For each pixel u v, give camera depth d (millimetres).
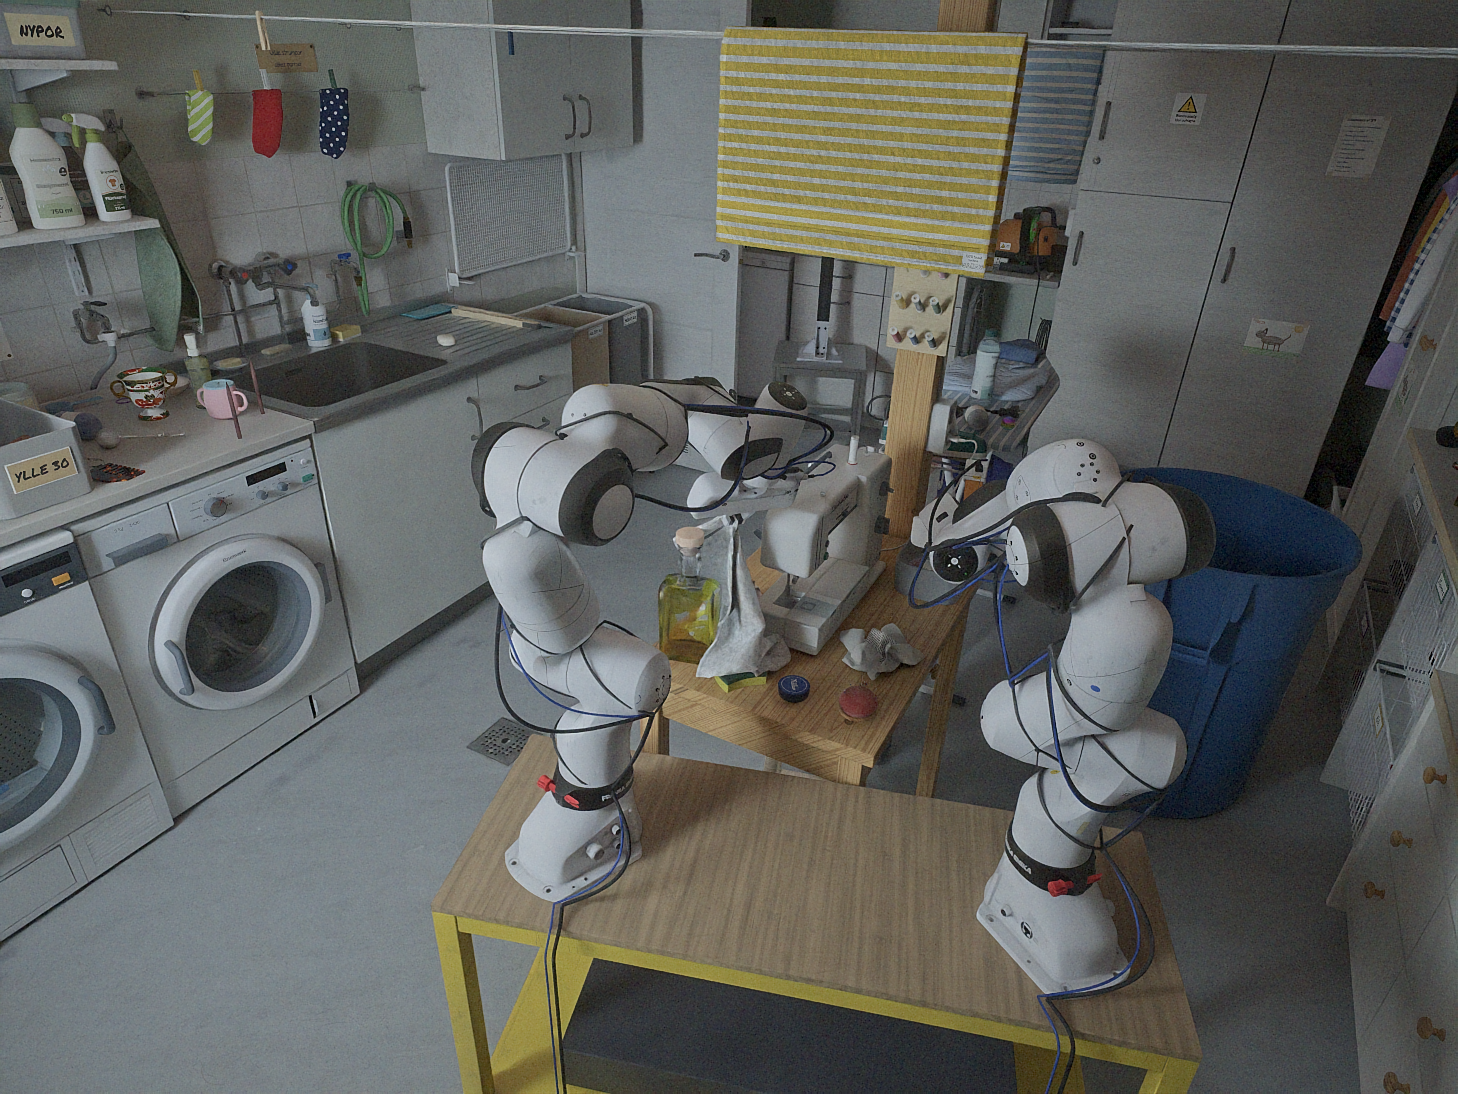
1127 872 1440
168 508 2090
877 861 1441
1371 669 2412
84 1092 1739
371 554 2669
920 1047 1600
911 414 2109
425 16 3003
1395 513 2670
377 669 2906
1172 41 3583
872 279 4538
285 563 2363
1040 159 2194
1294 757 2687
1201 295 3888
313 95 2796
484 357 2857
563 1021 1727
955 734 2724
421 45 3056
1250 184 3651
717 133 3617
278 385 2774
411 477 2732
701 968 1296
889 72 1427
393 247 3198
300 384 2840
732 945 1298
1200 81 3592
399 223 3196
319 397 2909
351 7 2835
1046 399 2762
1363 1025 1809
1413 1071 1538
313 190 2873
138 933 2042
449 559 2973
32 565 1848
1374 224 3519
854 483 1825
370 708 2743
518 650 1304
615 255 4080
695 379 1408
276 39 2653
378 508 2648
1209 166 3690
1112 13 4116
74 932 2041
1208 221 3768
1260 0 3410
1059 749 1081
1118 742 1155
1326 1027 1937
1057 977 1256
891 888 1396
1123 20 3630
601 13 3328
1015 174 2281
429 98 3128
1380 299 3905
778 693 1672
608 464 1053
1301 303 3732
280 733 2549
